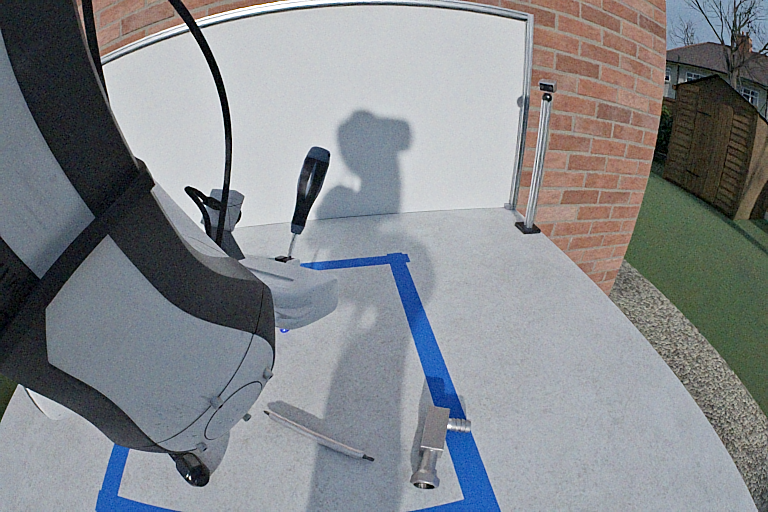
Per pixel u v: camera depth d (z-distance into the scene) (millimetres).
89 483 225
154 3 560
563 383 430
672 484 235
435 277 686
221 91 158
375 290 649
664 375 402
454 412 405
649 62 849
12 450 178
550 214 1179
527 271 699
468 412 404
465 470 329
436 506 290
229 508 268
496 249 785
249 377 106
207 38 610
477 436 370
